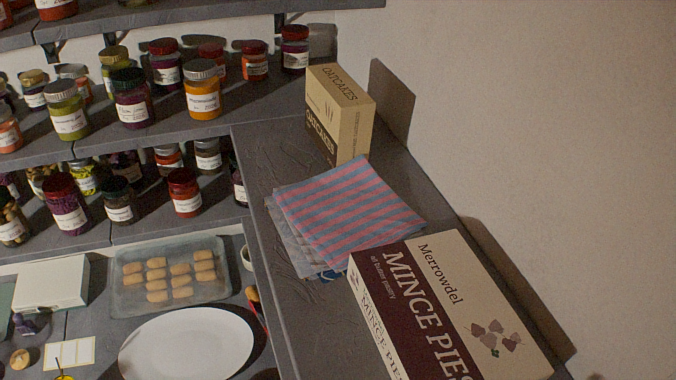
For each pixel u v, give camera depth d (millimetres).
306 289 510
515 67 446
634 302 335
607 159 349
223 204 979
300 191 621
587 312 396
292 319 477
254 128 776
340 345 454
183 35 900
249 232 915
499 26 456
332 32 1005
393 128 786
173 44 818
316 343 455
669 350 296
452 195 627
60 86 678
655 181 301
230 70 962
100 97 857
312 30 987
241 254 1241
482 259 555
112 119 789
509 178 493
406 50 681
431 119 647
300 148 733
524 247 485
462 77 548
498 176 513
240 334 1074
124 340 1052
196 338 1067
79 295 1084
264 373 1011
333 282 520
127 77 702
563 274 426
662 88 279
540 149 433
